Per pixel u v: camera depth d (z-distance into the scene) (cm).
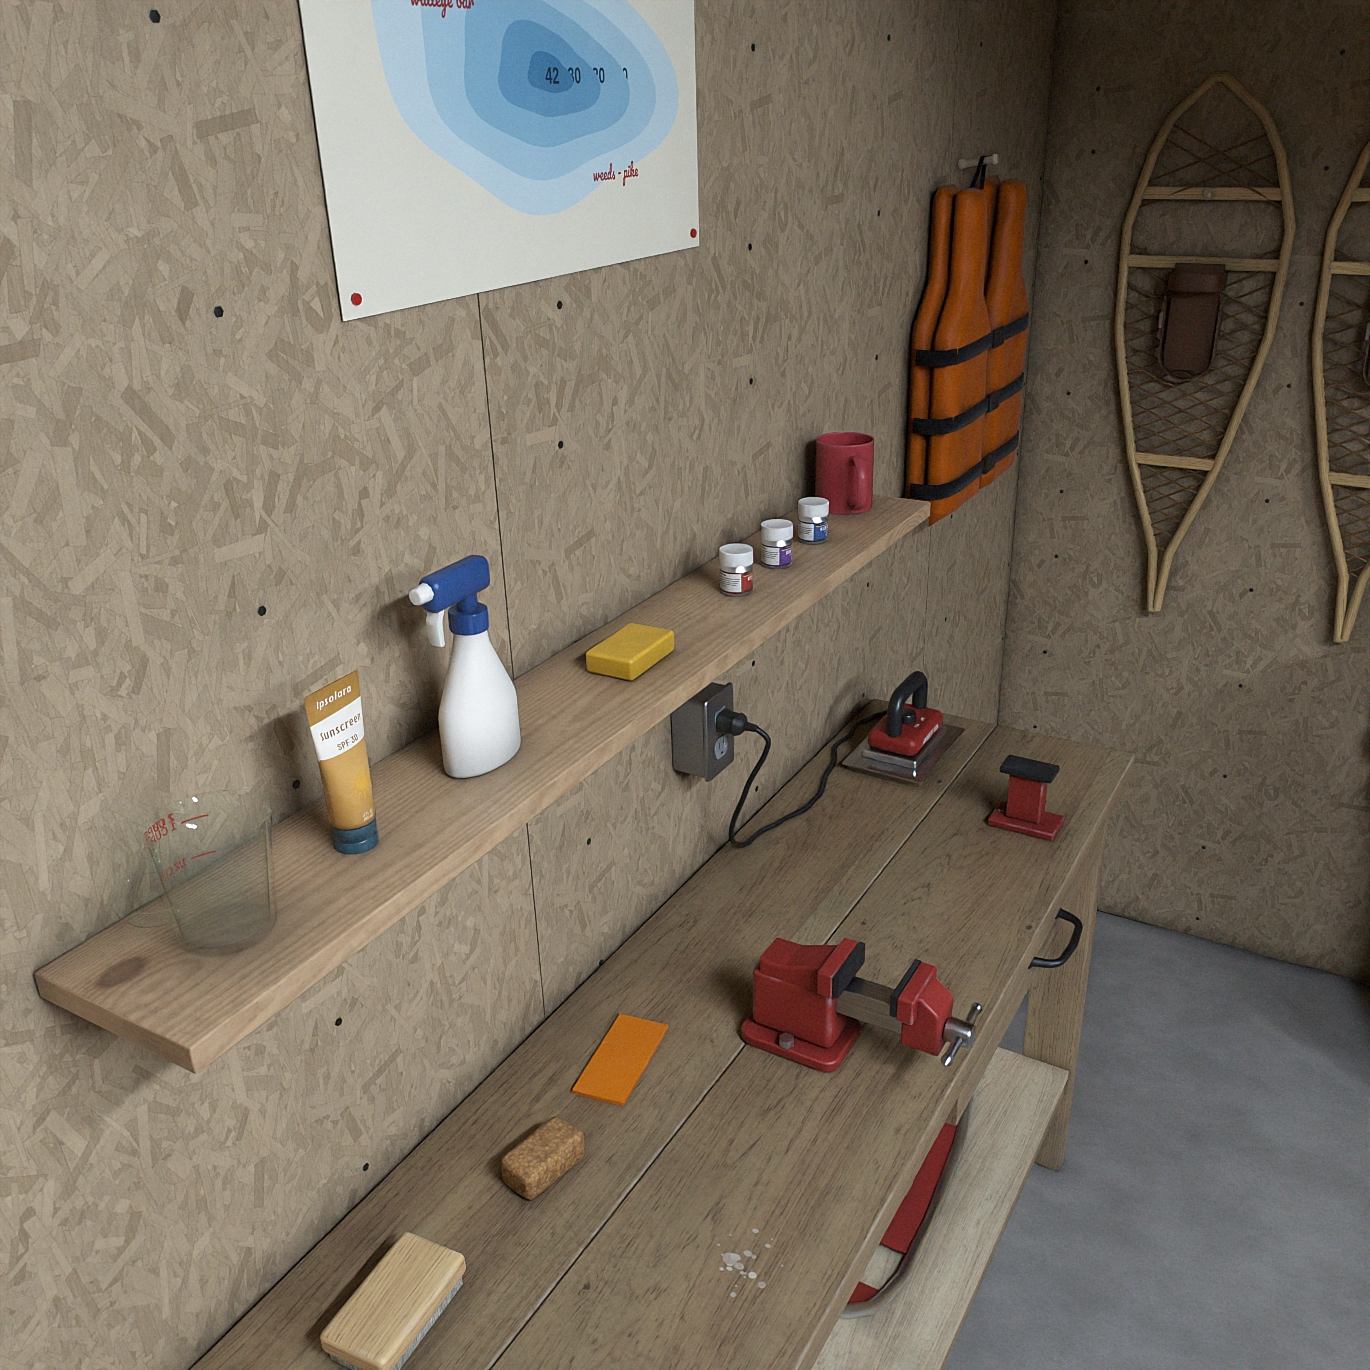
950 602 250.5
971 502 249.9
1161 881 293.9
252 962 86.8
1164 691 276.5
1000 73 217.8
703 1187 122.6
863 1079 135.4
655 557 148.4
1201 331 242.9
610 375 133.3
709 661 131.1
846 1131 128.7
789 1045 137.9
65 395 80.8
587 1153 127.0
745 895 167.2
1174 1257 214.4
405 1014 123.8
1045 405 266.6
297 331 96.1
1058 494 272.2
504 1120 131.4
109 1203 96.4
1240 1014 269.8
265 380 94.3
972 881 168.7
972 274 201.6
